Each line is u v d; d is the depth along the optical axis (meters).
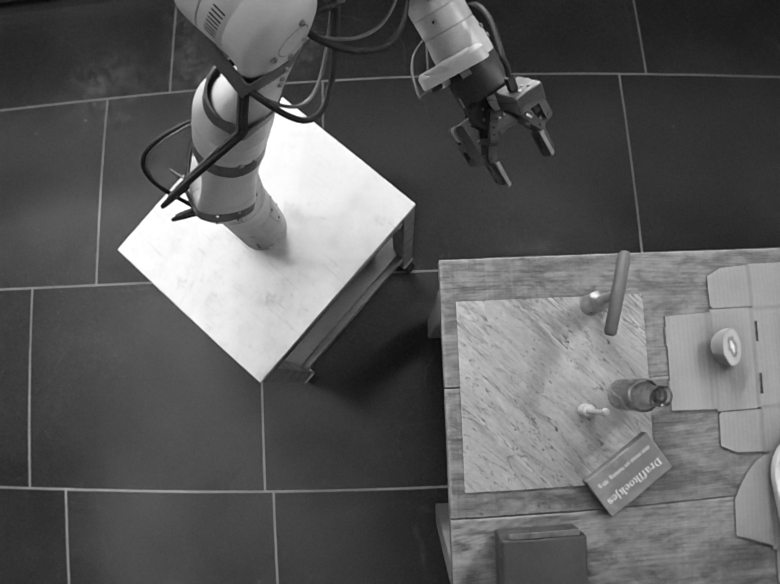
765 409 0.923
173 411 1.727
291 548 1.666
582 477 0.915
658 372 0.938
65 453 1.711
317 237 1.170
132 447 1.713
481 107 0.784
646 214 1.795
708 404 0.926
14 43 1.915
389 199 1.180
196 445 1.712
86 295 1.781
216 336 1.145
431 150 1.831
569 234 1.788
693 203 1.798
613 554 0.897
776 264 0.957
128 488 1.695
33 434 1.720
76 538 1.674
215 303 1.154
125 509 1.686
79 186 1.832
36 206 1.825
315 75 1.873
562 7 1.900
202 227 1.177
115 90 1.879
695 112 1.842
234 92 0.564
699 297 0.954
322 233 1.171
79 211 1.820
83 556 1.666
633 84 1.858
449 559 1.140
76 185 1.833
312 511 1.681
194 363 1.747
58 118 1.869
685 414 0.927
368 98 1.859
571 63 1.870
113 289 1.782
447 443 0.928
